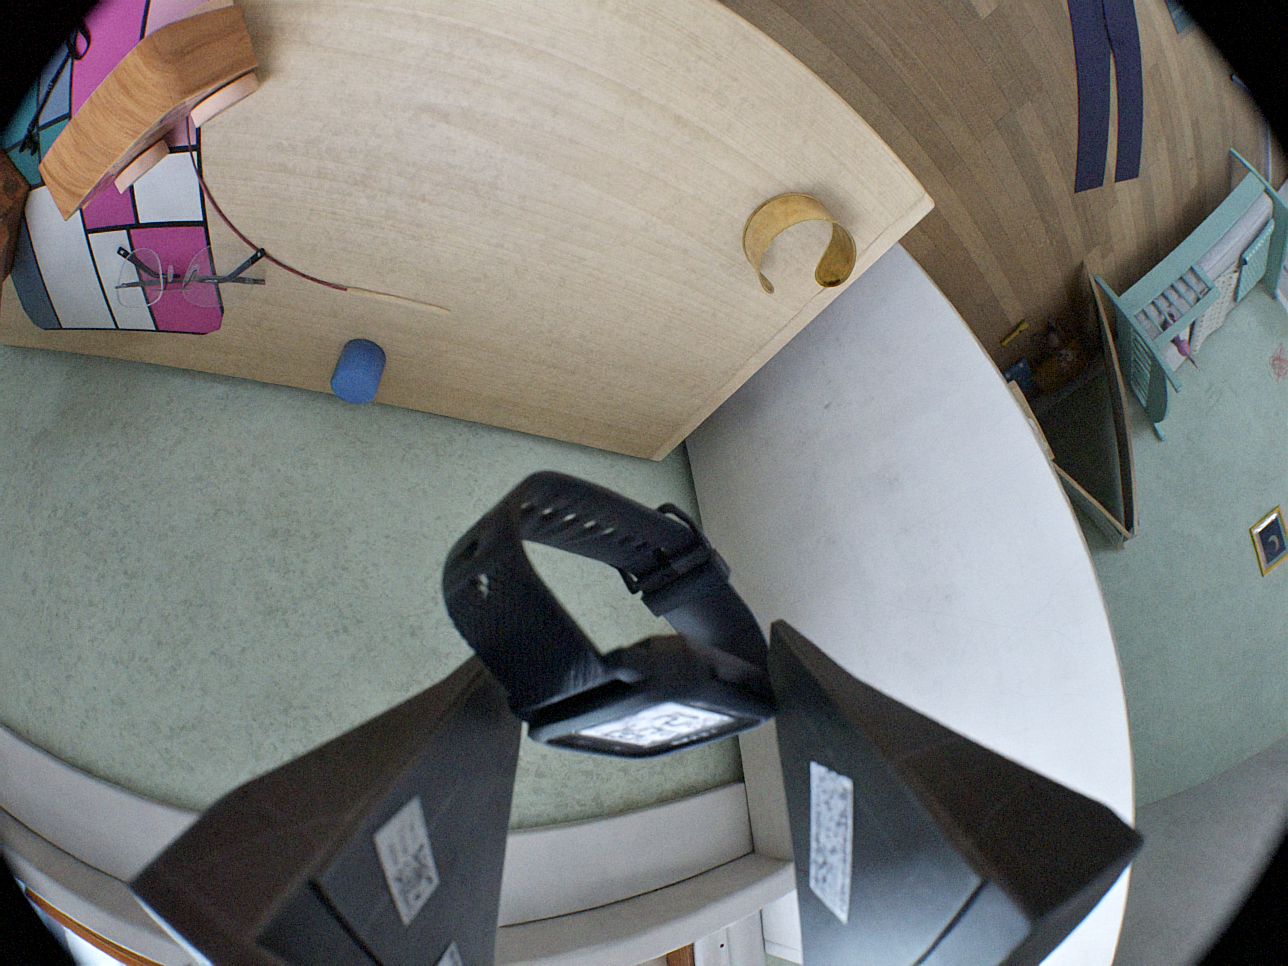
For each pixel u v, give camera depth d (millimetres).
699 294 263
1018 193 806
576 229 212
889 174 182
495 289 240
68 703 85
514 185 182
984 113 611
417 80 121
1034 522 174
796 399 348
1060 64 365
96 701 105
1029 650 163
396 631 261
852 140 166
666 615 117
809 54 581
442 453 342
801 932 51
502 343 280
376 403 327
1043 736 141
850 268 212
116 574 150
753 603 356
